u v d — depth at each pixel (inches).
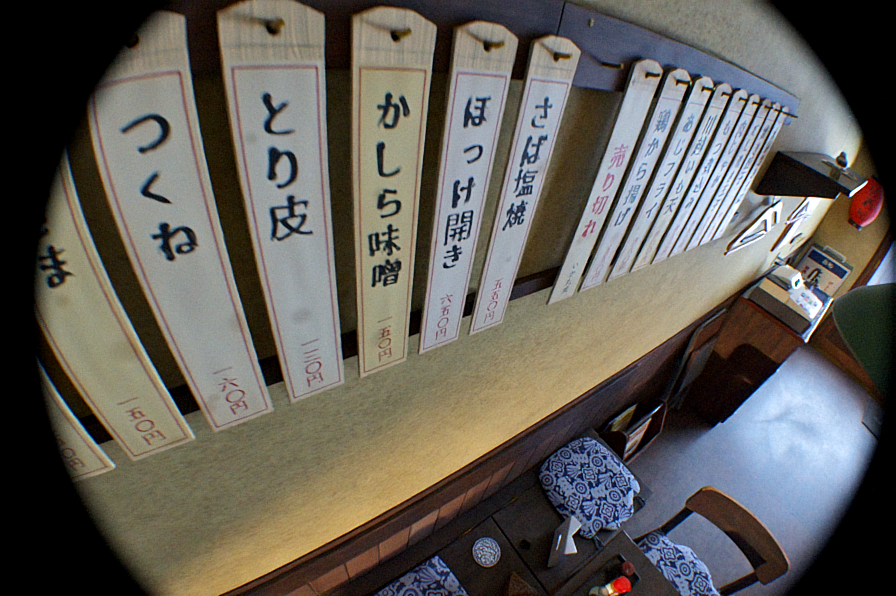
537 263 23.01
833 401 112.18
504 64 12.20
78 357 9.42
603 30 13.82
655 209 25.61
